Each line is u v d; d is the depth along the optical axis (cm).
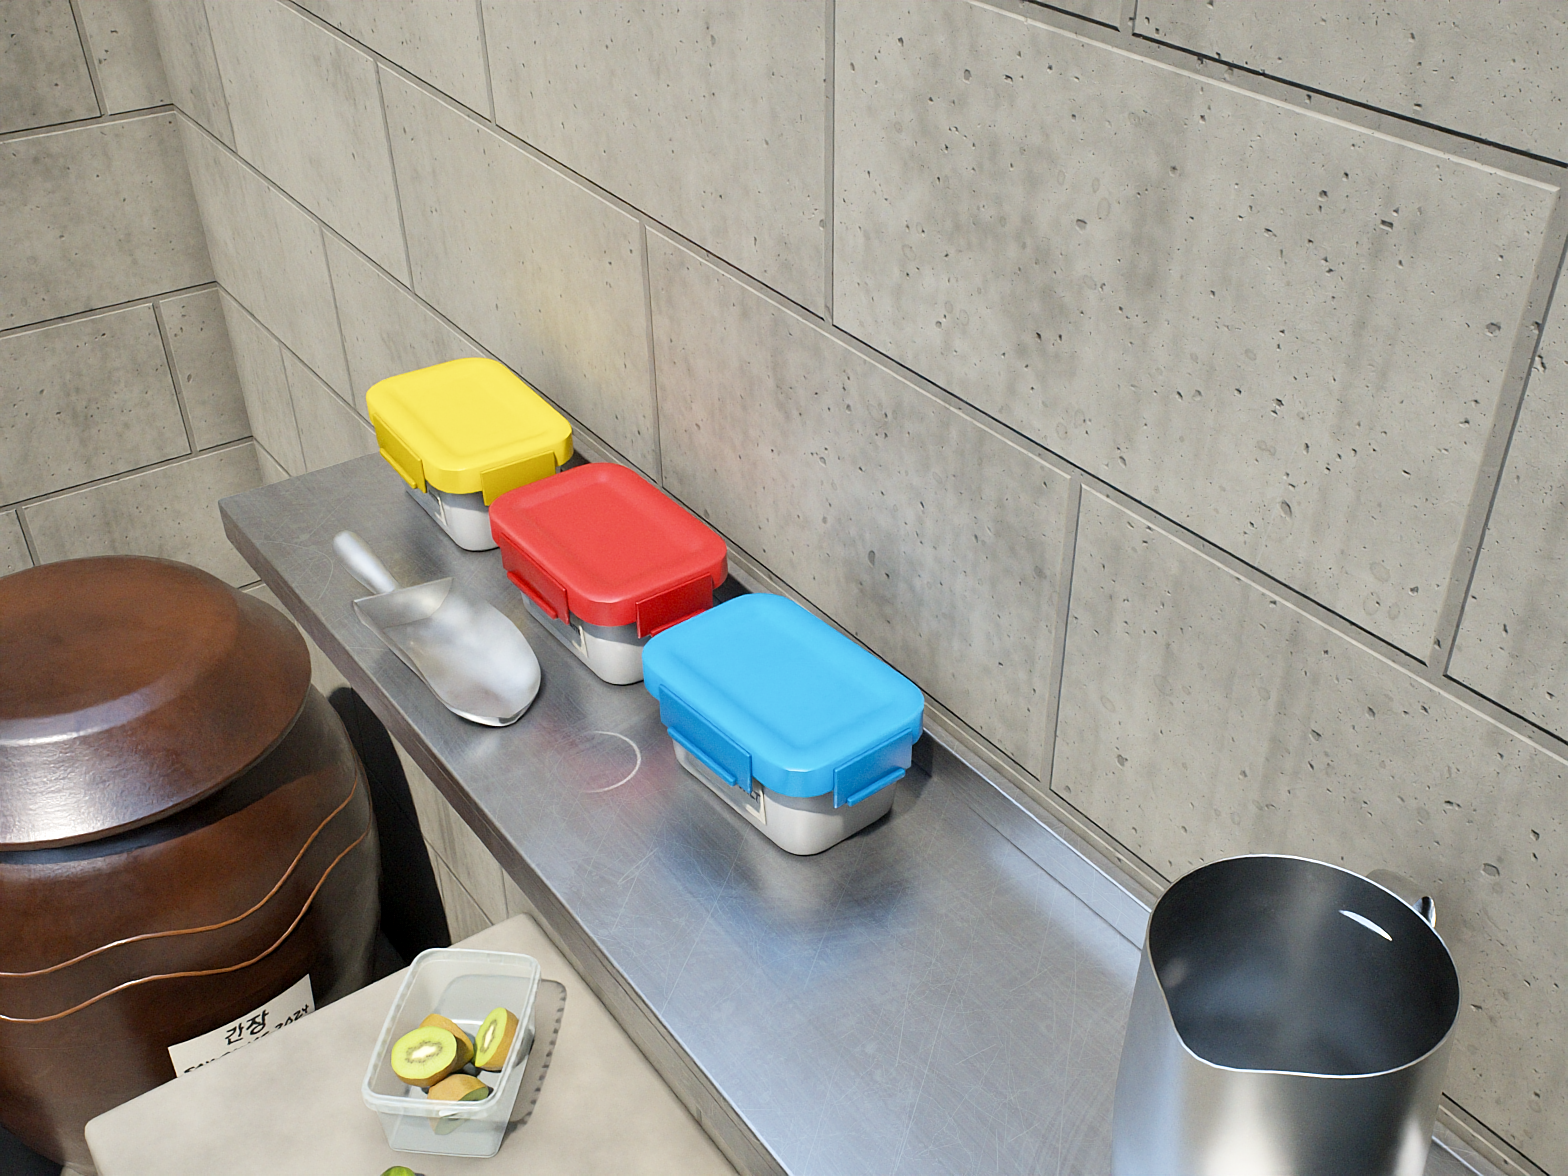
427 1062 156.0
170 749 165.1
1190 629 78.2
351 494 127.6
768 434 104.2
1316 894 67.9
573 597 103.1
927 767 99.7
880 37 82.3
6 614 175.7
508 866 97.8
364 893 189.4
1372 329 64.2
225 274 193.1
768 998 85.9
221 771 167.4
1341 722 72.4
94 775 162.0
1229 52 65.4
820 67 87.1
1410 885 67.8
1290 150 64.6
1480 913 69.9
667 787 99.4
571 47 108.2
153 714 164.8
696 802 98.3
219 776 167.0
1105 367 76.9
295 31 147.7
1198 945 69.9
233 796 171.7
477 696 105.8
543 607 106.1
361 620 110.0
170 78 183.2
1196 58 66.8
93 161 184.0
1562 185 56.3
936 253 84.3
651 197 106.2
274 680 175.8
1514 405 60.4
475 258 132.7
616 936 89.7
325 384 176.8
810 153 90.3
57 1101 176.9
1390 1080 58.9
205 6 165.1
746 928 90.0
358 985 194.5
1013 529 86.7
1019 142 76.6
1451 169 59.4
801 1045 83.5
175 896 168.0
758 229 97.1
